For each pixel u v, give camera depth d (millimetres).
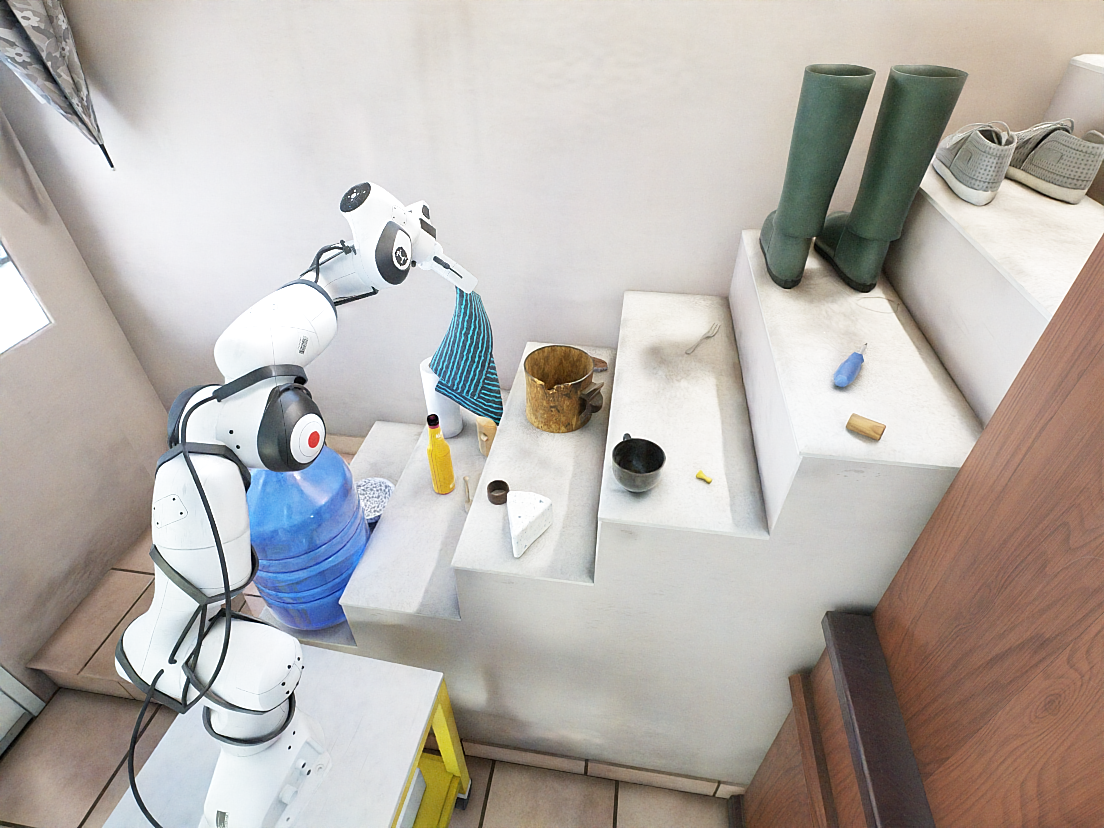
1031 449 611
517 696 1359
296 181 1465
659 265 1457
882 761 777
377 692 1107
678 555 953
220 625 799
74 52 1302
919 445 775
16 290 1548
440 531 1345
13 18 1197
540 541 1099
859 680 861
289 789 930
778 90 1185
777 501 867
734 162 1282
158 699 780
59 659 1664
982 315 844
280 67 1302
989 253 840
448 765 1350
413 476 1484
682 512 920
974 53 1100
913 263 1068
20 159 1519
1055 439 579
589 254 1467
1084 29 1054
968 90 1137
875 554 882
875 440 784
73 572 1776
